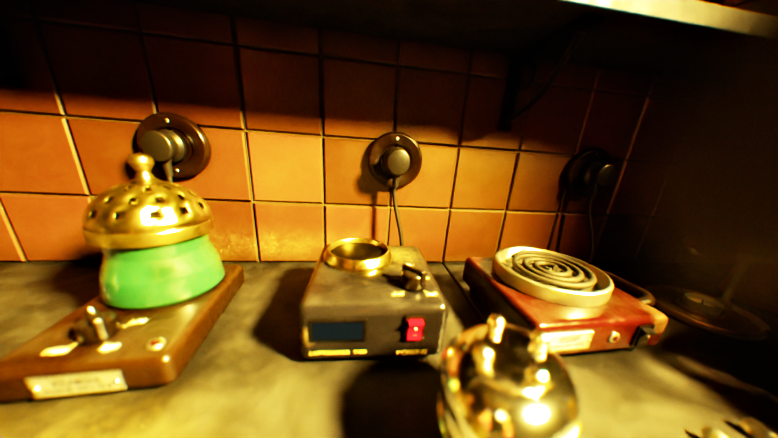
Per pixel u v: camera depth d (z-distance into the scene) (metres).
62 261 0.378
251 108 0.347
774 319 0.369
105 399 0.195
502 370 0.142
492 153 0.416
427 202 0.426
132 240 0.219
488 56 0.368
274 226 0.402
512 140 0.412
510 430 0.119
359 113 0.368
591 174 0.421
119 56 0.310
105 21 0.298
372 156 0.377
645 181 0.473
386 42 0.345
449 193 0.426
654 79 0.415
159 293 0.240
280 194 0.389
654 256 0.538
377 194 0.409
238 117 0.347
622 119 0.429
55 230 0.360
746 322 0.348
